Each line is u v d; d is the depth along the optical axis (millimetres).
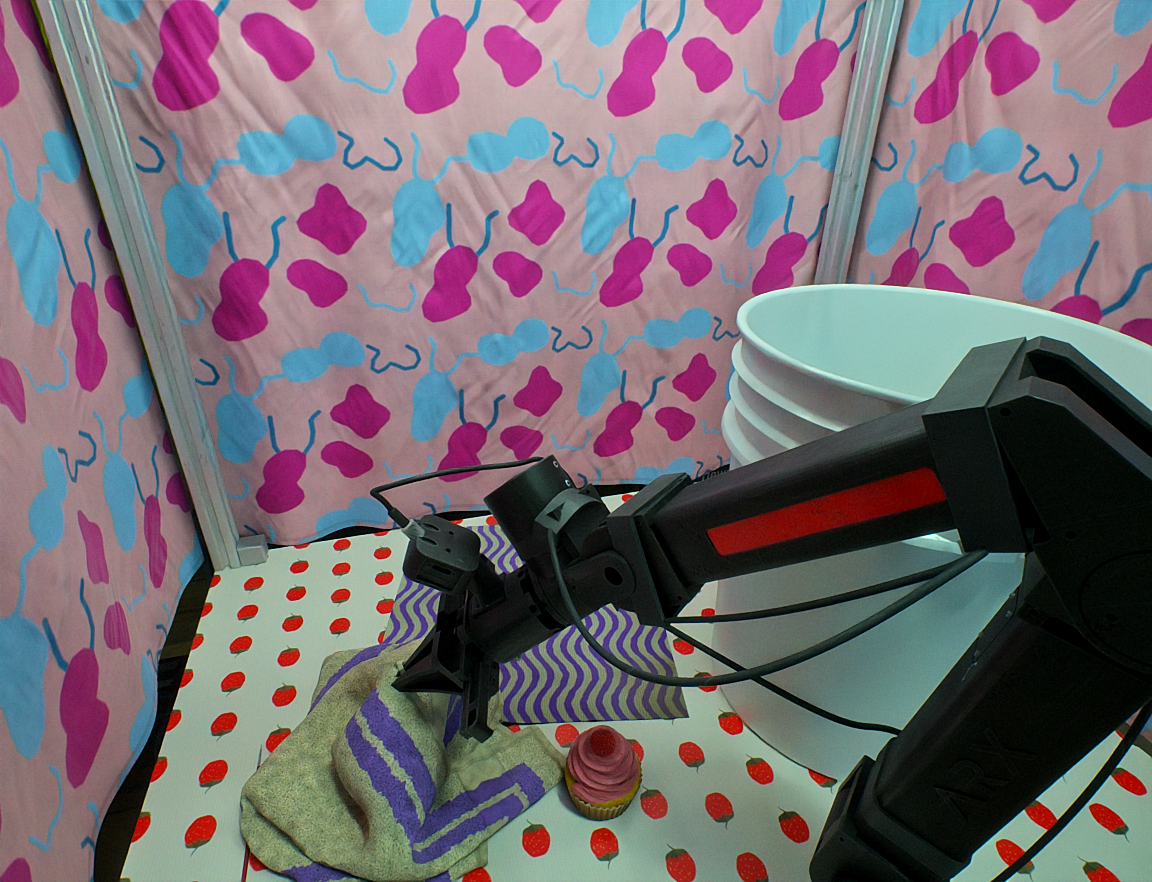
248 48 591
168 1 555
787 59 760
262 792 484
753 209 828
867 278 855
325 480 811
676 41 708
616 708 601
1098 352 498
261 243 660
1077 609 231
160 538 686
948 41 700
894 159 784
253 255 660
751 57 729
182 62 576
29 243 496
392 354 755
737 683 582
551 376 845
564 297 803
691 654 665
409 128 663
